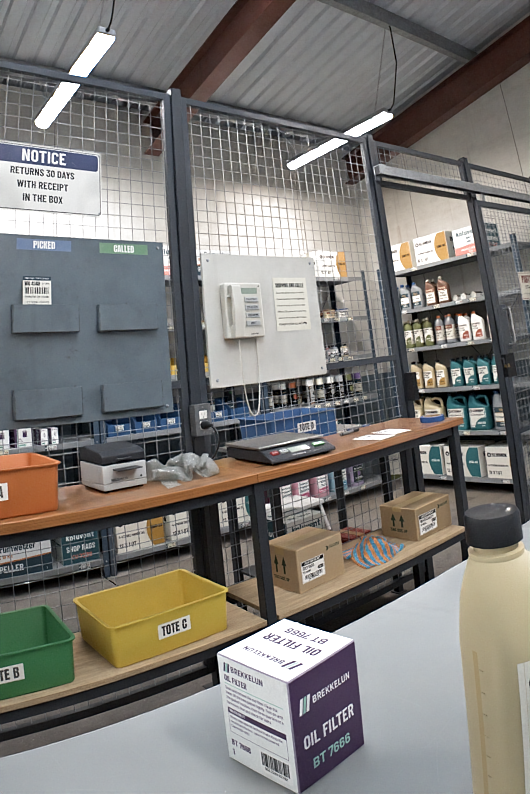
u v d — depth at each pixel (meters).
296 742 0.338
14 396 1.720
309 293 2.621
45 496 1.388
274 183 5.493
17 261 1.876
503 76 4.734
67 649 1.275
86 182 2.132
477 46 5.015
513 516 0.302
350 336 5.527
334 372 5.271
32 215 3.979
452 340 4.552
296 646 0.407
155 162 4.743
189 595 1.748
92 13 3.734
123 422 3.614
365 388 5.446
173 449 4.101
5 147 1.974
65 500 1.517
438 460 4.514
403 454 2.602
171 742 0.403
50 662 1.240
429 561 2.602
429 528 2.237
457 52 4.832
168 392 2.073
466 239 4.535
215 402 4.107
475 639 0.285
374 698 0.449
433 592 0.673
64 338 1.899
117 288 2.073
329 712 0.366
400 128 5.632
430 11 4.477
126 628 1.380
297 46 4.532
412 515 2.219
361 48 4.725
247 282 2.426
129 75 4.437
